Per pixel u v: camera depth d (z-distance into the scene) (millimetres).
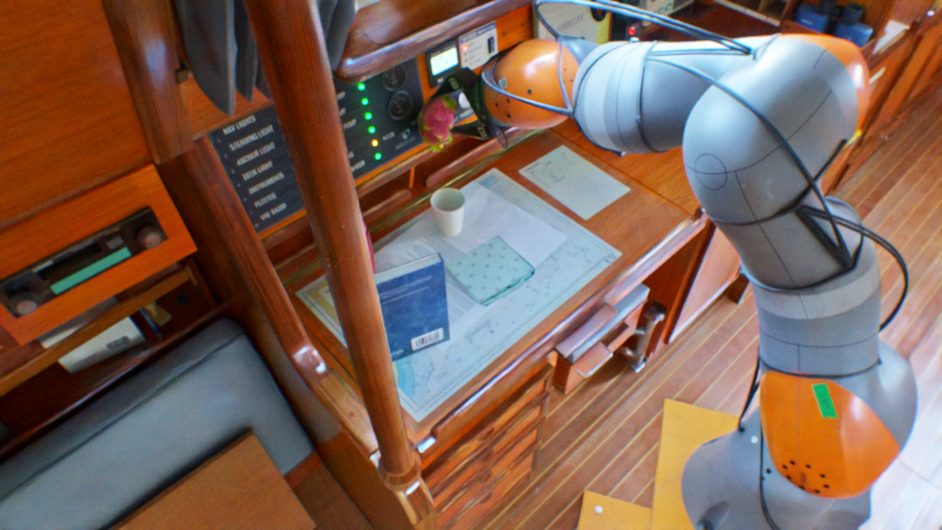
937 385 2087
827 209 557
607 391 2084
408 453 783
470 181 1533
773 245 616
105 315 1110
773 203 577
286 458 1411
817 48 584
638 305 1764
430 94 1270
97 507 1109
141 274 755
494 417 1237
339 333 1232
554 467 1910
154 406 1121
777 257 630
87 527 1110
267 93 565
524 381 1286
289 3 323
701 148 587
